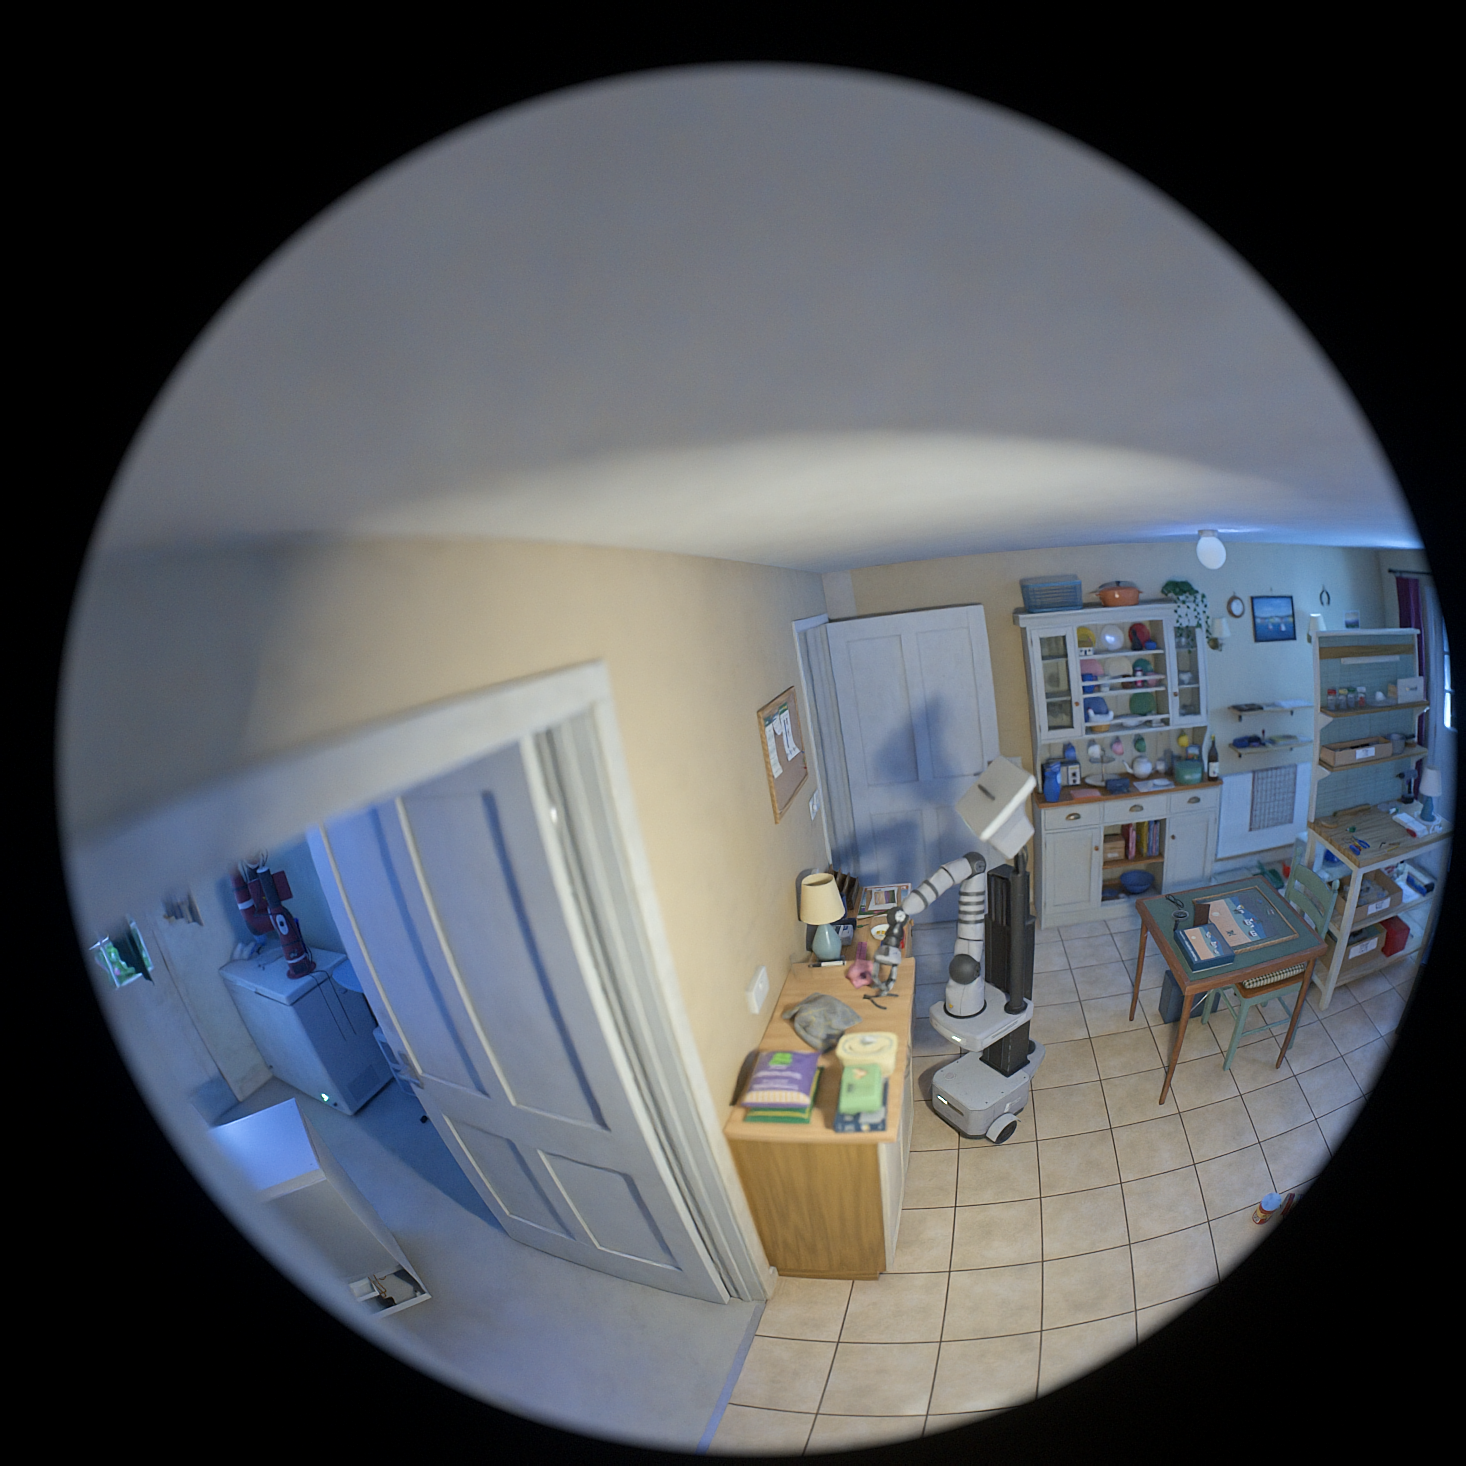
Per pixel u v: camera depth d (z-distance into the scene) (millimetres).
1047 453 838
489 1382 1097
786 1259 1635
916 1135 2331
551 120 115
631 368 398
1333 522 1498
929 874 4093
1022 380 496
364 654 642
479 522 771
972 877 2129
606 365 382
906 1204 1951
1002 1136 2136
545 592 1038
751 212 213
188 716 398
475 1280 1629
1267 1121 1583
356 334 223
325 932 3089
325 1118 2569
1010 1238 1632
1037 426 674
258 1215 226
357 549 625
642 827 1314
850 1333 1374
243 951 2867
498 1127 1579
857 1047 1645
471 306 245
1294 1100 1592
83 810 267
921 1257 1664
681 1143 1377
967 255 260
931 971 3607
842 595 3980
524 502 733
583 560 1170
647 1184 1425
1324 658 2131
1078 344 388
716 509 1090
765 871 2124
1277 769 3361
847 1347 1312
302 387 248
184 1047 2249
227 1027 2658
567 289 259
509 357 325
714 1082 1493
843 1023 1882
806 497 1102
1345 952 1969
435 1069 1623
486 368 330
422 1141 2499
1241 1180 1379
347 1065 2699
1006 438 742
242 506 373
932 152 158
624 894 1227
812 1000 2040
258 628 486
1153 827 3467
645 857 1276
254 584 476
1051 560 3587
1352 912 1860
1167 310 287
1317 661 2134
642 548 1425
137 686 335
